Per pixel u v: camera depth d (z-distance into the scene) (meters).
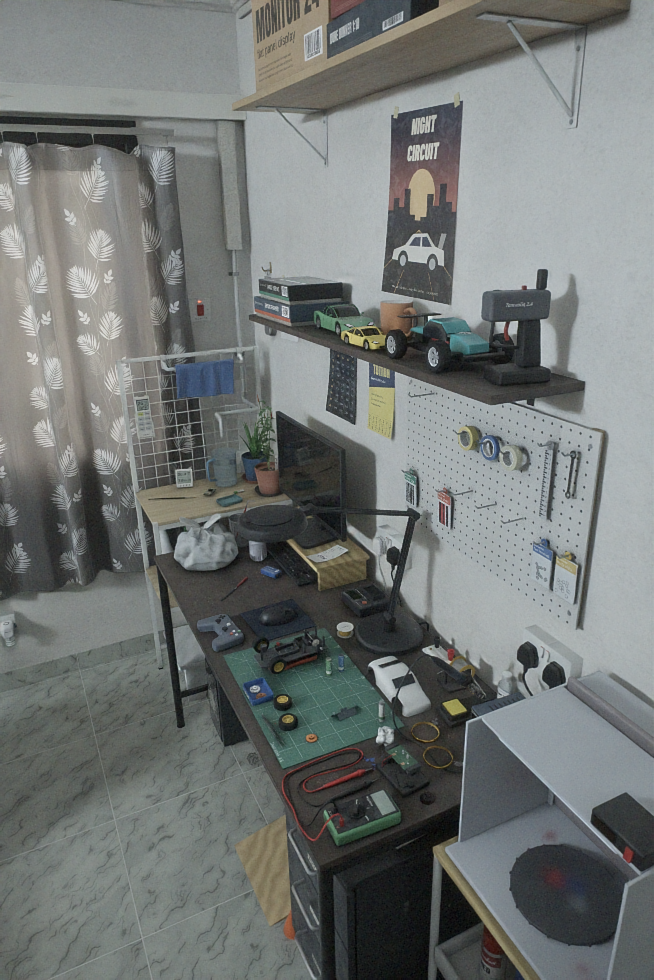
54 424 2.523
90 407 2.591
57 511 2.687
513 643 1.625
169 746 2.557
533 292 1.213
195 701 2.792
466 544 1.689
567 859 1.256
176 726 2.657
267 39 1.798
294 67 1.695
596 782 1.073
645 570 1.228
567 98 1.195
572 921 1.146
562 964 1.095
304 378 2.475
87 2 2.242
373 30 1.286
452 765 1.457
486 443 1.515
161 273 2.557
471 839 1.317
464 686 1.688
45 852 2.138
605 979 1.073
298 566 2.270
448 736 1.538
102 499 2.743
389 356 1.513
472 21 1.098
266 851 2.106
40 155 2.255
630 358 1.174
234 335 2.827
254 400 2.960
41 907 1.967
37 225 2.271
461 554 1.757
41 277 2.321
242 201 2.665
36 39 2.214
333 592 2.136
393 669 1.691
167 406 2.766
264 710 1.627
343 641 1.889
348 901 1.359
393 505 2.040
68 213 2.320
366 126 1.796
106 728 2.654
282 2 1.687
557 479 1.358
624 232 1.139
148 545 2.861
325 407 2.355
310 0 1.567
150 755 2.516
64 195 2.300
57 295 2.434
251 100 1.821
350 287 2.036
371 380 2.019
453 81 1.456
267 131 2.375
